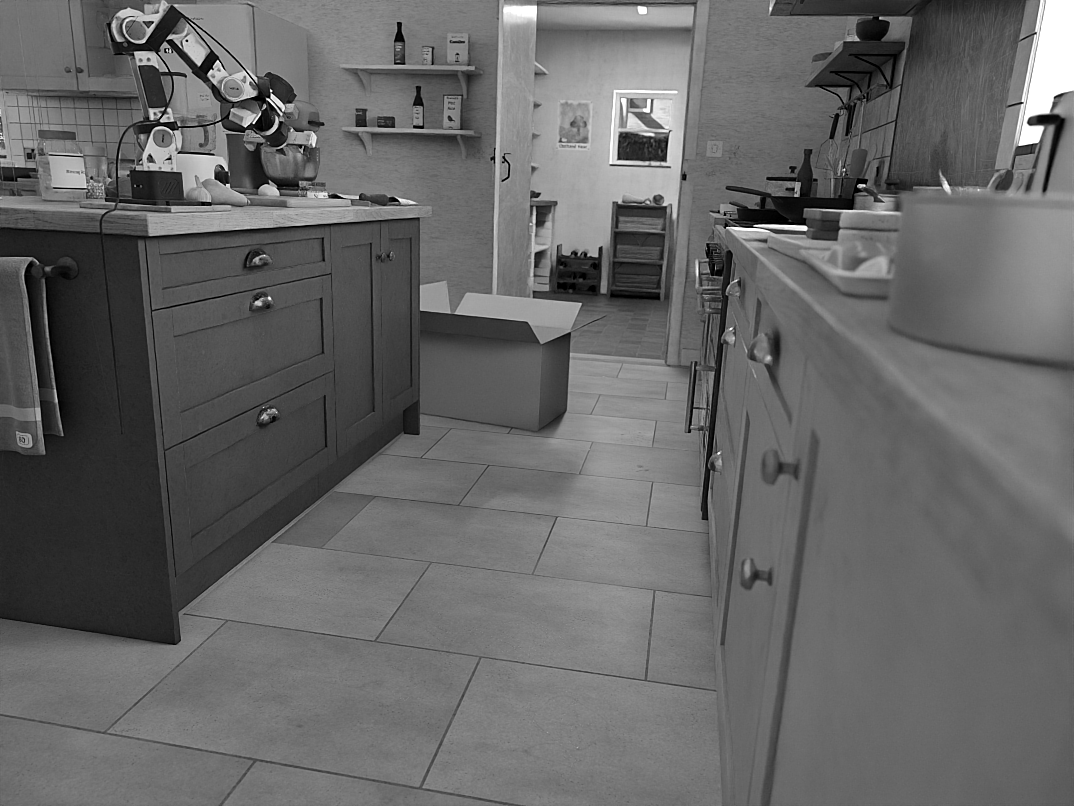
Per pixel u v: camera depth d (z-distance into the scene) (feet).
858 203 6.898
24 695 4.973
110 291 4.950
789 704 2.271
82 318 5.037
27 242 4.971
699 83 14.185
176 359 5.338
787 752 2.235
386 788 4.329
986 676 0.894
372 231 8.376
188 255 5.368
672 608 6.350
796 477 2.295
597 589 6.605
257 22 13.506
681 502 8.567
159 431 5.186
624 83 24.623
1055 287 1.161
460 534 7.548
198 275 5.498
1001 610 0.678
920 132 8.395
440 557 7.061
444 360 11.148
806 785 1.939
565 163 25.566
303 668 5.367
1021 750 0.795
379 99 15.375
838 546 1.819
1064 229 1.141
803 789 1.971
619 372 14.728
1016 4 6.073
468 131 14.637
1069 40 5.605
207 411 5.701
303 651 5.561
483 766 4.525
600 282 26.141
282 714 4.895
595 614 6.211
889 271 2.024
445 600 6.329
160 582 5.453
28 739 4.589
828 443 1.909
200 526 5.784
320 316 7.405
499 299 12.389
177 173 5.316
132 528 5.381
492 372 10.913
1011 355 1.218
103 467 5.298
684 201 14.754
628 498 8.618
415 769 4.480
